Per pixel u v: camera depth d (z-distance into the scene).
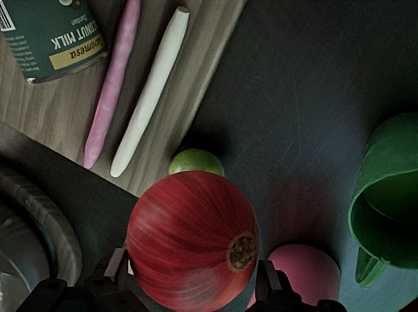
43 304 0.190
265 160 0.467
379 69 0.382
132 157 0.496
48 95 0.488
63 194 0.597
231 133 0.463
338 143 0.431
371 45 0.374
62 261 0.646
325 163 0.446
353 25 0.370
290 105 0.426
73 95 0.477
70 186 0.584
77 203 0.597
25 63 0.378
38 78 0.381
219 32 0.389
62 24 0.364
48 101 0.492
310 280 0.464
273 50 0.403
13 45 0.374
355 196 0.338
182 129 0.455
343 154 0.435
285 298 0.215
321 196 0.468
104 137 0.480
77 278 0.675
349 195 0.457
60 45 0.368
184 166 0.446
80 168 0.561
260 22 0.394
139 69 0.434
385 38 0.368
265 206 0.499
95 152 0.489
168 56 0.397
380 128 0.394
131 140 0.462
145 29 0.410
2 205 0.592
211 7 0.379
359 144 0.424
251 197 0.499
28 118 0.515
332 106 0.413
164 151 0.477
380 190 0.386
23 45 0.368
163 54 0.396
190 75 0.420
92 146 0.482
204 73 0.414
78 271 0.660
